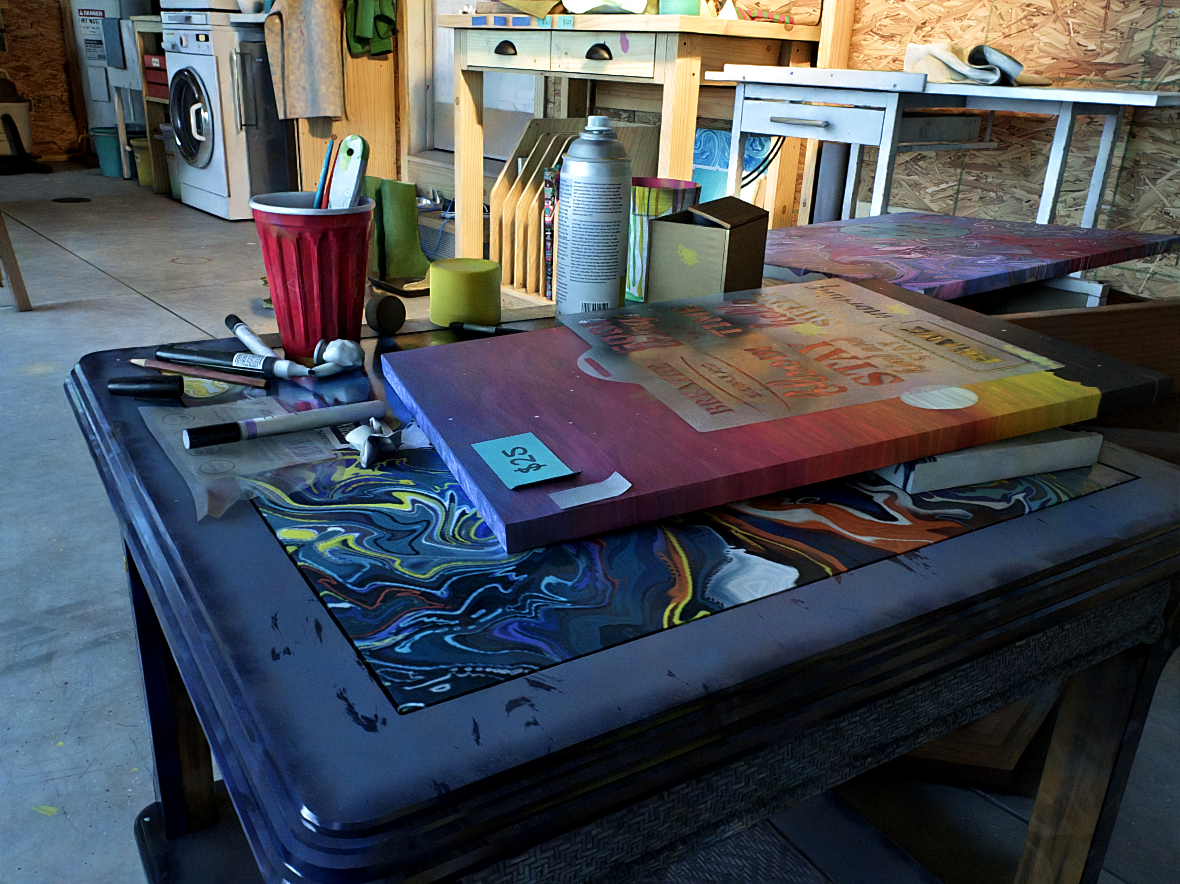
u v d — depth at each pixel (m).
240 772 0.362
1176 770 1.233
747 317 0.794
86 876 1.003
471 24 2.925
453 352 0.740
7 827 1.060
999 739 1.175
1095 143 2.243
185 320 2.993
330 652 0.406
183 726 0.870
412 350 0.748
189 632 0.434
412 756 0.349
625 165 0.856
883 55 2.591
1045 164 2.336
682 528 0.529
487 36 2.932
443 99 4.347
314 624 0.425
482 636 0.423
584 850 0.394
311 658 0.402
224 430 0.592
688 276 0.885
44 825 1.065
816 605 0.459
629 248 0.999
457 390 0.663
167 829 0.896
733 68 2.164
